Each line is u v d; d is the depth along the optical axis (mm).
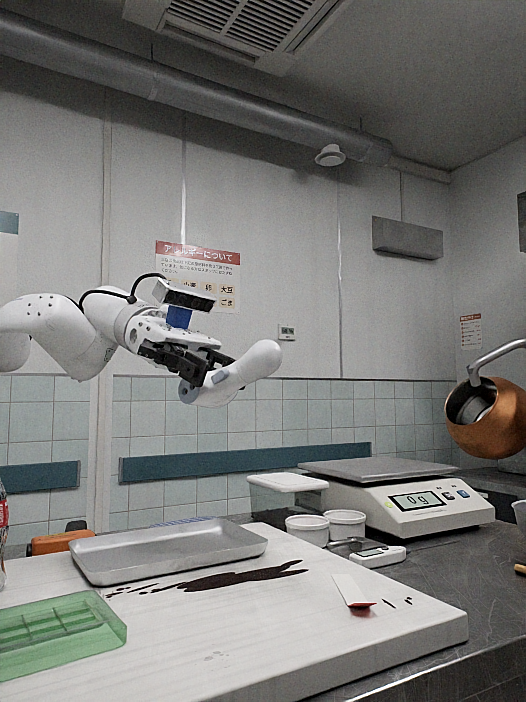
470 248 3075
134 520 2077
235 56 2092
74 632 510
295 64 2188
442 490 1035
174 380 2212
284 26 1905
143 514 2097
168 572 664
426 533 926
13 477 1856
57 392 1972
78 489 1980
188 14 1845
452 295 3168
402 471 1037
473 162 3087
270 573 671
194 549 772
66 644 486
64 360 735
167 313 684
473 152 2985
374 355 2805
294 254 2593
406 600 582
